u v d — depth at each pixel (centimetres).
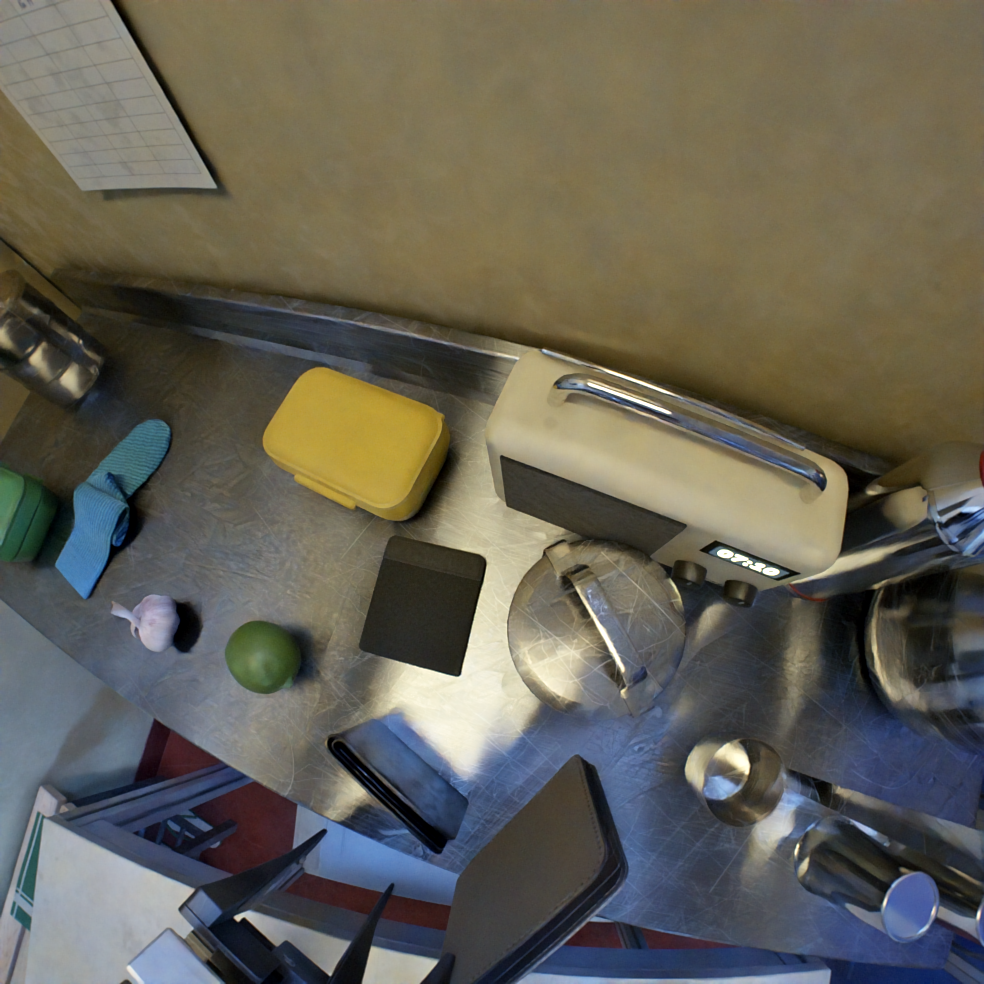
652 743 35.9
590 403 29.4
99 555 43.0
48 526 44.7
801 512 26.3
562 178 24.2
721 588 40.0
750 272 25.5
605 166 22.6
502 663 38.9
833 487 26.7
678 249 26.2
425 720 37.5
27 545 41.8
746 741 34.5
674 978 29.5
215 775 63.1
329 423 40.1
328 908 36.3
